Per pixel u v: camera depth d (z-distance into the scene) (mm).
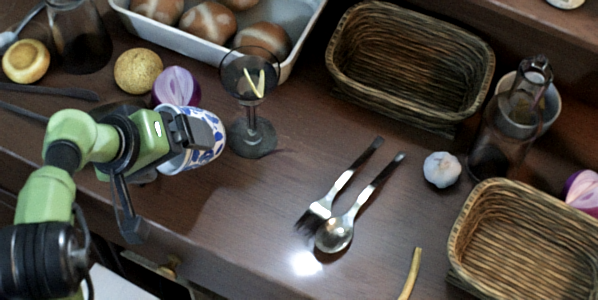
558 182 1083
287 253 1020
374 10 1145
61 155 746
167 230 1032
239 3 1173
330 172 1080
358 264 1015
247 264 1011
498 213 1039
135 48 1174
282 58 1121
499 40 1134
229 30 1140
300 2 1218
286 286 999
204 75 1153
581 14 914
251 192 1062
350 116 1126
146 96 1132
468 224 1003
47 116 1111
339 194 1064
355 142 1105
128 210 867
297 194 1062
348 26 1132
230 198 1056
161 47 1176
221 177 1071
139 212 1042
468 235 1014
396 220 1048
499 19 1099
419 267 1016
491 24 1115
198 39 1099
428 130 1114
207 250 1020
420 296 996
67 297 649
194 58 1160
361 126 1118
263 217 1044
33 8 1191
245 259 1014
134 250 1200
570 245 1015
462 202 1064
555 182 1083
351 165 1067
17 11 1205
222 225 1037
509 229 1039
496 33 1125
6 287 618
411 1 1154
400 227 1043
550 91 1123
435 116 1046
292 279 1003
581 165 1098
